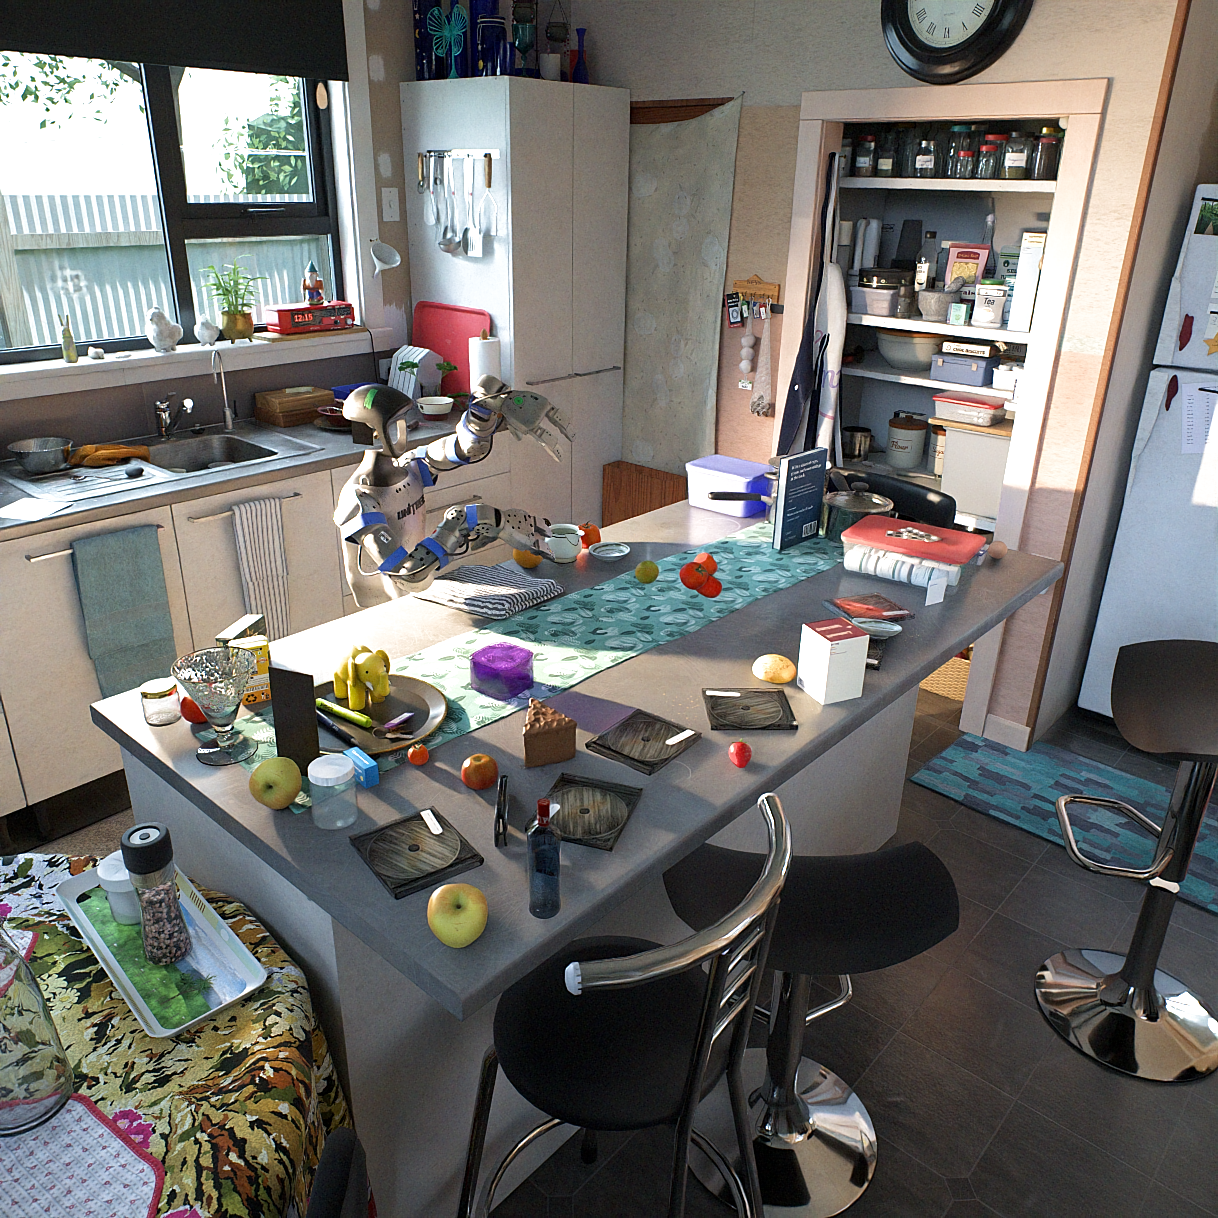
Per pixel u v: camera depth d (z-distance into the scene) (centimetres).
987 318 314.6
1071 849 206.8
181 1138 109.1
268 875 142.1
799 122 322.4
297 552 305.2
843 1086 206.6
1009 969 239.7
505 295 348.2
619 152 365.0
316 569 312.0
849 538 222.7
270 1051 118.2
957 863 276.6
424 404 343.2
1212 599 310.8
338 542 315.4
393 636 192.6
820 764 235.4
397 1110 153.0
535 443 374.2
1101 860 277.9
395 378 367.5
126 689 273.8
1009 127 354.6
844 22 303.8
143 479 278.2
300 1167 111.8
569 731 150.8
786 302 341.8
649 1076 132.3
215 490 276.9
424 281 374.8
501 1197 182.5
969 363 341.1
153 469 285.6
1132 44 256.5
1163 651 216.1
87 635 259.1
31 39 267.0
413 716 163.3
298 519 302.2
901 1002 229.5
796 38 315.3
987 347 340.9
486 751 155.0
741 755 151.0
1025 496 305.7
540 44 383.4
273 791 137.7
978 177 355.1
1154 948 217.2
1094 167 270.1
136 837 127.2
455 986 110.2
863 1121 198.9
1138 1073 211.2
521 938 117.3
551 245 352.9
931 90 290.6
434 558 197.9
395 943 116.2
